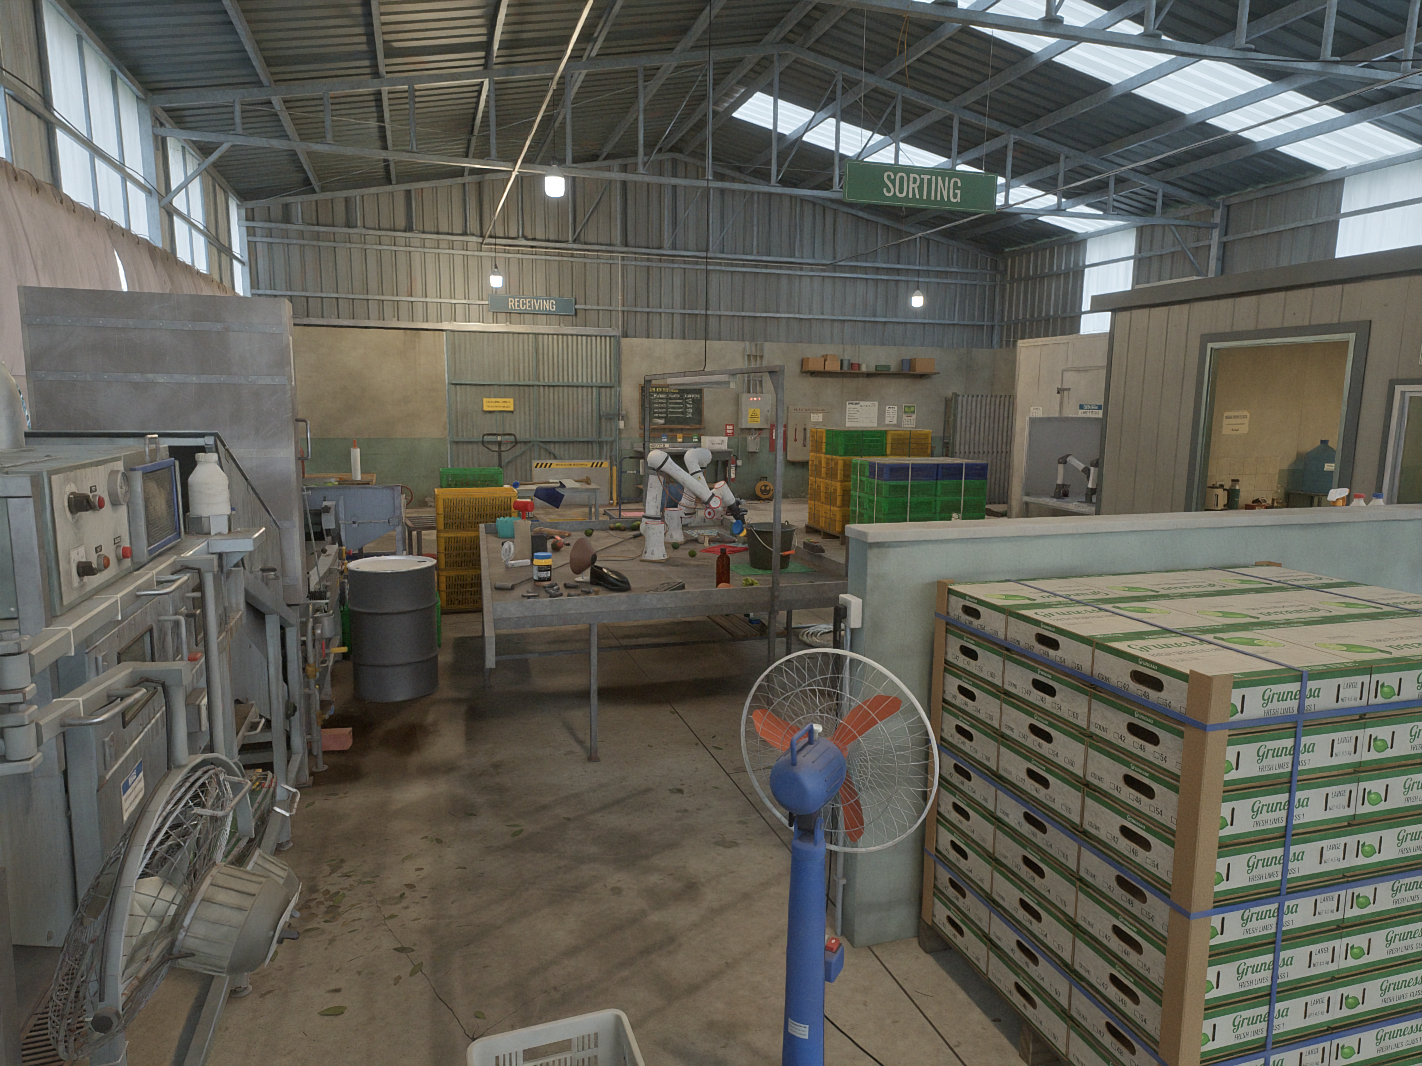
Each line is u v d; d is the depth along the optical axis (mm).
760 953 2710
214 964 1081
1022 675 2218
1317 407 8141
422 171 12703
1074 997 2086
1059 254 14489
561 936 2784
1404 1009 2002
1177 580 2644
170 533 2016
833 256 14930
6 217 4793
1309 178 10439
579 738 4385
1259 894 1810
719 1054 2297
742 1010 2460
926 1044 2343
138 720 1640
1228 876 1775
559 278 13607
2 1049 890
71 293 3340
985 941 2410
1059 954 2129
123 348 3409
